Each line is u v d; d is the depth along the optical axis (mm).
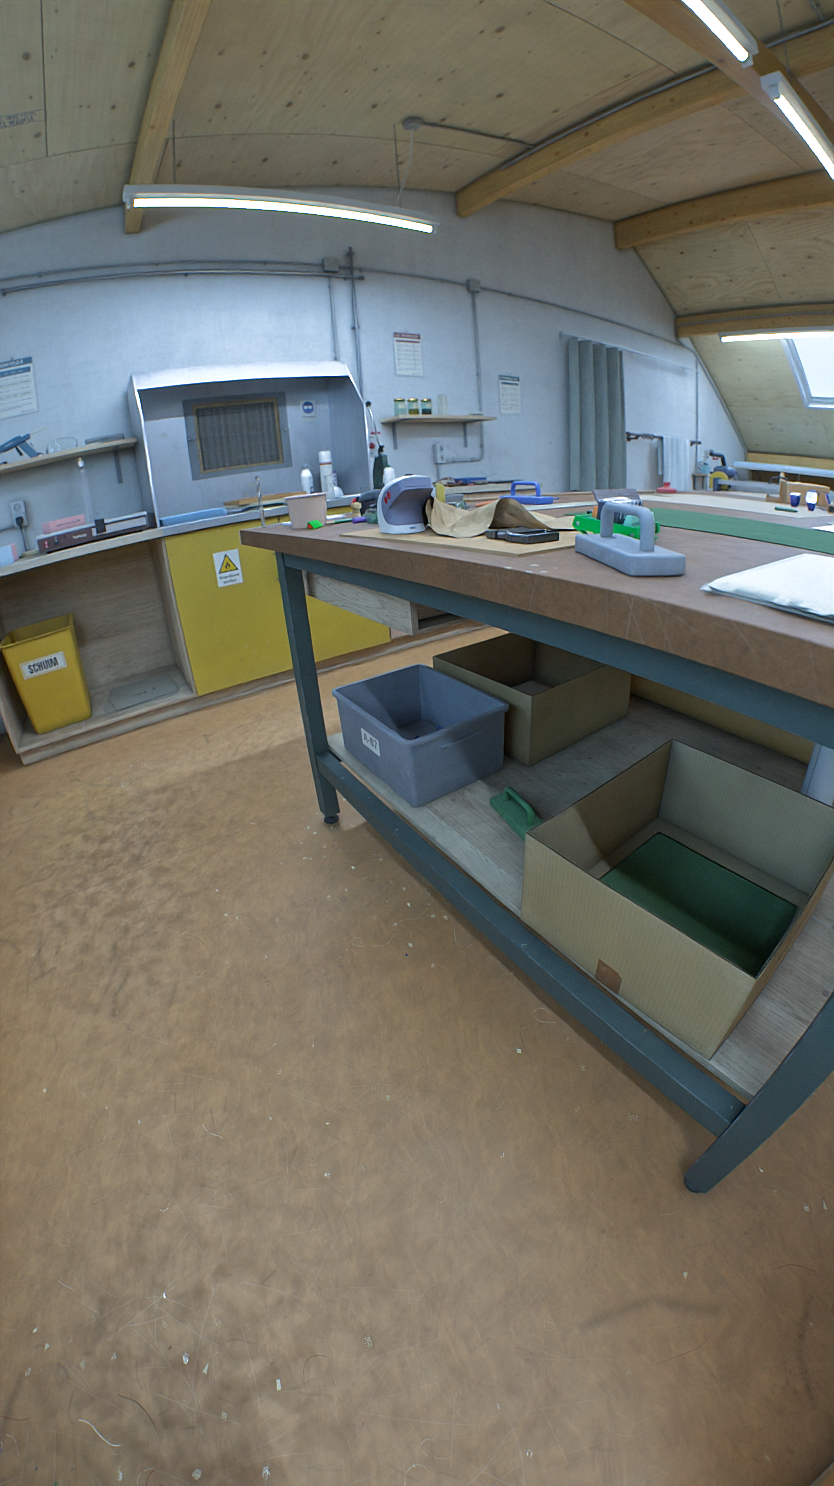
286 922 1254
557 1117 768
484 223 2853
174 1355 390
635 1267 505
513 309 3250
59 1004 985
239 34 878
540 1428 313
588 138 1786
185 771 1963
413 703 1586
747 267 3144
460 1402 356
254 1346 422
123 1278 485
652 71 1248
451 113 1641
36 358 1889
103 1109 767
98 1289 458
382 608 1051
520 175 2218
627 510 484
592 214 3198
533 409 3666
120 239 1846
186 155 1536
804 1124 644
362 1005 1027
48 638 2018
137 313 2074
